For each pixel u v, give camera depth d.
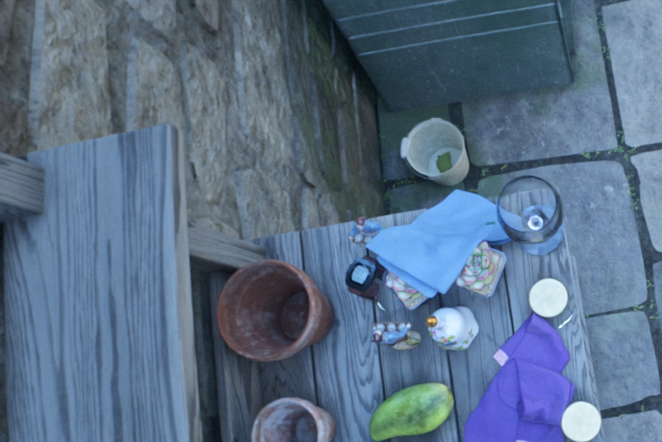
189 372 0.529
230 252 0.851
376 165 1.796
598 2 1.938
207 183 0.929
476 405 0.920
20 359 0.520
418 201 1.839
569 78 1.865
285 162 1.221
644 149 1.866
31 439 0.510
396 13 1.429
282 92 1.242
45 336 0.523
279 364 0.928
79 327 0.524
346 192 1.544
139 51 0.799
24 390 0.516
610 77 1.900
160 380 0.518
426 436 0.913
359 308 0.941
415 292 0.871
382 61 1.608
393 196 1.842
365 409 0.919
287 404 0.847
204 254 0.788
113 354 0.521
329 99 1.491
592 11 1.933
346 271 0.949
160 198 0.542
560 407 0.885
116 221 0.538
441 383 0.925
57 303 0.527
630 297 1.799
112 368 0.519
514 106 1.884
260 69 1.155
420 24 1.486
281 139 1.208
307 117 1.362
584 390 0.924
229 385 0.839
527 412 0.885
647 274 1.810
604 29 1.924
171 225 0.538
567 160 1.860
